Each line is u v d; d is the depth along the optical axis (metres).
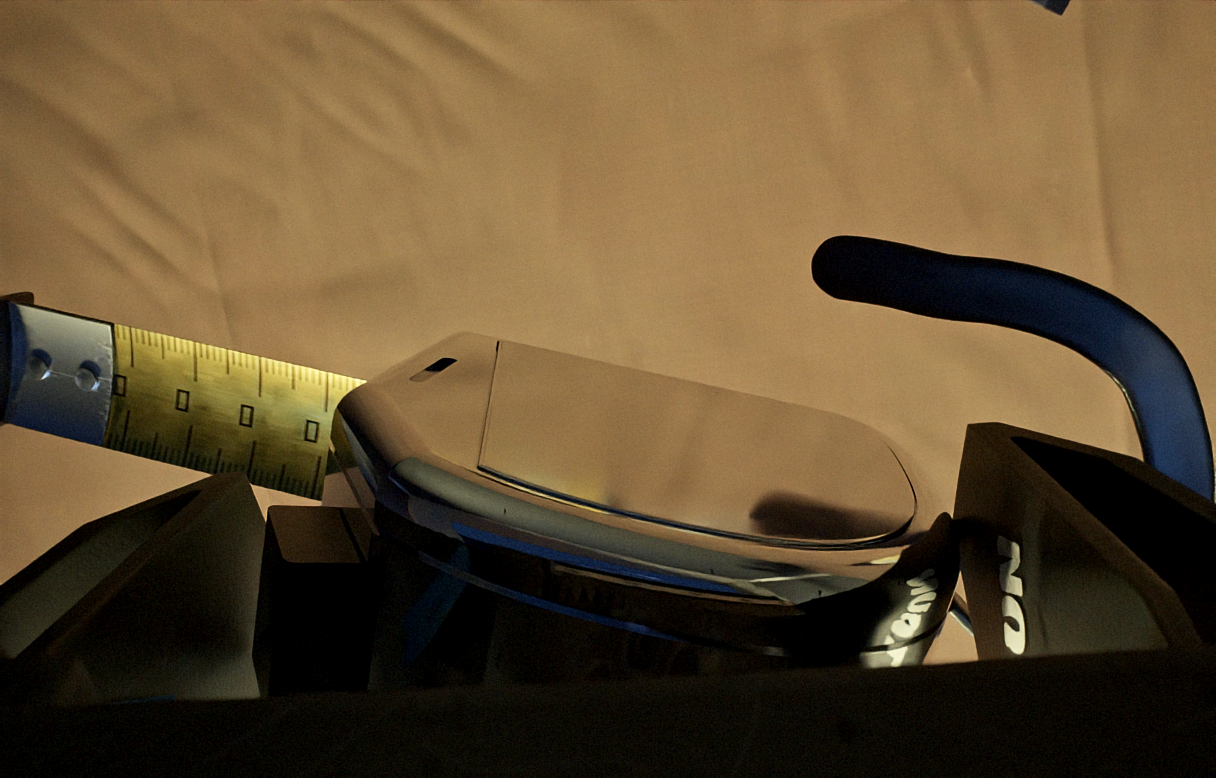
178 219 0.522
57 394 0.157
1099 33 0.359
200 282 0.525
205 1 0.488
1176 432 0.137
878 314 0.408
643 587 0.084
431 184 0.466
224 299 0.522
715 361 0.436
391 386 0.113
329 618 0.097
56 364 0.156
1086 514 0.082
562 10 0.427
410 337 0.487
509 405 0.113
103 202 0.537
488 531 0.087
